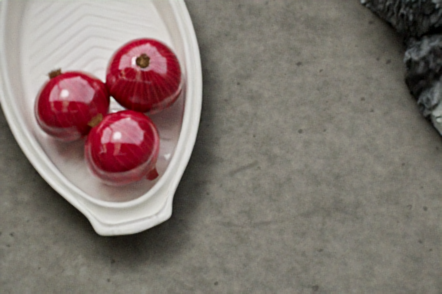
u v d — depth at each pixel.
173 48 1.230
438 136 1.186
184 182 1.174
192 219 1.155
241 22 1.258
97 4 1.261
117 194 1.158
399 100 1.207
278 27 1.253
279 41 1.245
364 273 1.123
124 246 1.145
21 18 1.254
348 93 1.213
